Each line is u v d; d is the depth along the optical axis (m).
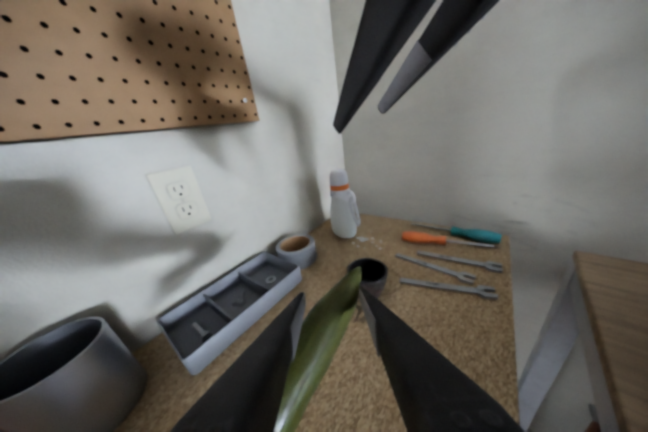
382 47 0.109
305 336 0.145
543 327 0.448
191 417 0.059
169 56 0.319
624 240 0.439
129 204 0.325
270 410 0.075
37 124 0.237
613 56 0.362
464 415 0.052
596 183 0.431
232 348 0.334
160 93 0.317
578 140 0.423
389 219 0.680
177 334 0.369
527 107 0.447
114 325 0.333
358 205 0.825
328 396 0.256
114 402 0.253
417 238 0.518
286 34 0.502
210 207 0.423
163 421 0.256
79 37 0.250
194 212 0.395
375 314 0.121
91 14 0.255
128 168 0.318
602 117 0.394
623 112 0.378
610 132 0.395
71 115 0.254
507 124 0.476
